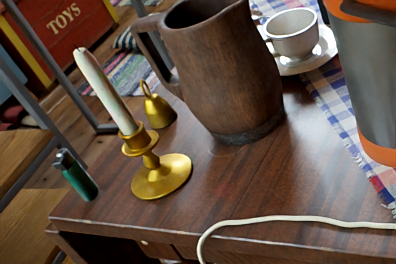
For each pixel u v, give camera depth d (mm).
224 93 650
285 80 813
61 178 2001
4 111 2334
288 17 837
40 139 1323
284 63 835
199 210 647
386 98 555
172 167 697
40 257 1350
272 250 600
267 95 683
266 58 672
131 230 656
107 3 2751
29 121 2305
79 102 2057
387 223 571
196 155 724
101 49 2699
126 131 635
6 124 2234
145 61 2512
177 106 818
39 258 1348
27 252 1371
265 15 951
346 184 631
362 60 530
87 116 2106
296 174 660
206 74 635
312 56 836
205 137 749
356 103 592
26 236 1415
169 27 647
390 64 523
